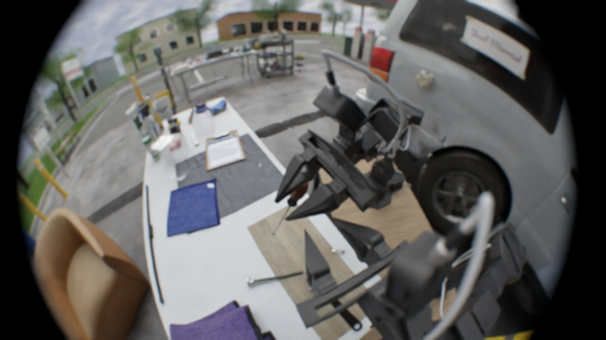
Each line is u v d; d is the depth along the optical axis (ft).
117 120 9.656
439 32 1.810
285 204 1.775
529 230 1.313
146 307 2.398
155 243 1.375
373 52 3.149
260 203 1.776
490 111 1.699
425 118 3.020
